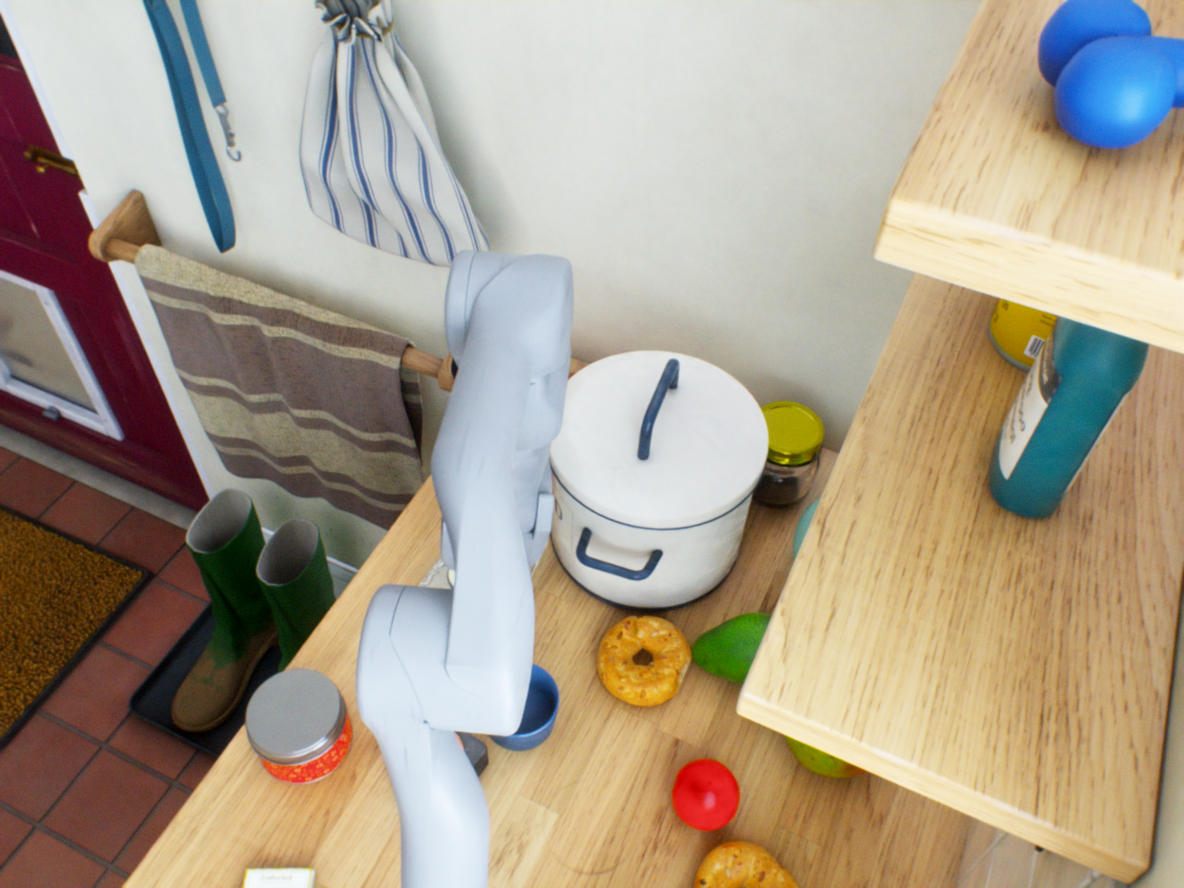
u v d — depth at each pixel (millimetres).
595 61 924
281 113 1149
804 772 894
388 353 1225
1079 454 563
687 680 948
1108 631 564
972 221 290
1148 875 486
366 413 1326
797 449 1006
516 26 935
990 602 574
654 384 950
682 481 879
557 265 586
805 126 877
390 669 450
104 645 1968
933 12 766
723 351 1106
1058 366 536
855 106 845
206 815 858
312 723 850
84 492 2198
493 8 932
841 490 623
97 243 1334
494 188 1087
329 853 840
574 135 992
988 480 631
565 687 941
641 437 874
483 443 486
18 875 1691
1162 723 529
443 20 965
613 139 975
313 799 869
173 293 1334
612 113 955
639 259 1067
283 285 1379
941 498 621
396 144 1017
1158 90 288
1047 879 605
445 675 450
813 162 898
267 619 1902
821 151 887
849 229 930
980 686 540
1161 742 523
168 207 1370
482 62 979
